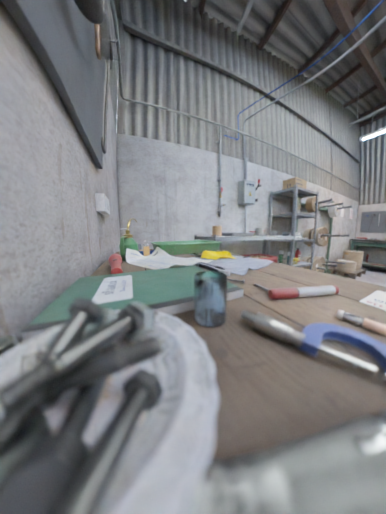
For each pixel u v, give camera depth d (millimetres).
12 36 138
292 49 1689
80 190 378
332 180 2761
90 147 411
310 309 189
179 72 1307
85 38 284
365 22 1538
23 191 162
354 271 2709
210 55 1410
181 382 79
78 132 343
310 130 2271
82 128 322
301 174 2292
